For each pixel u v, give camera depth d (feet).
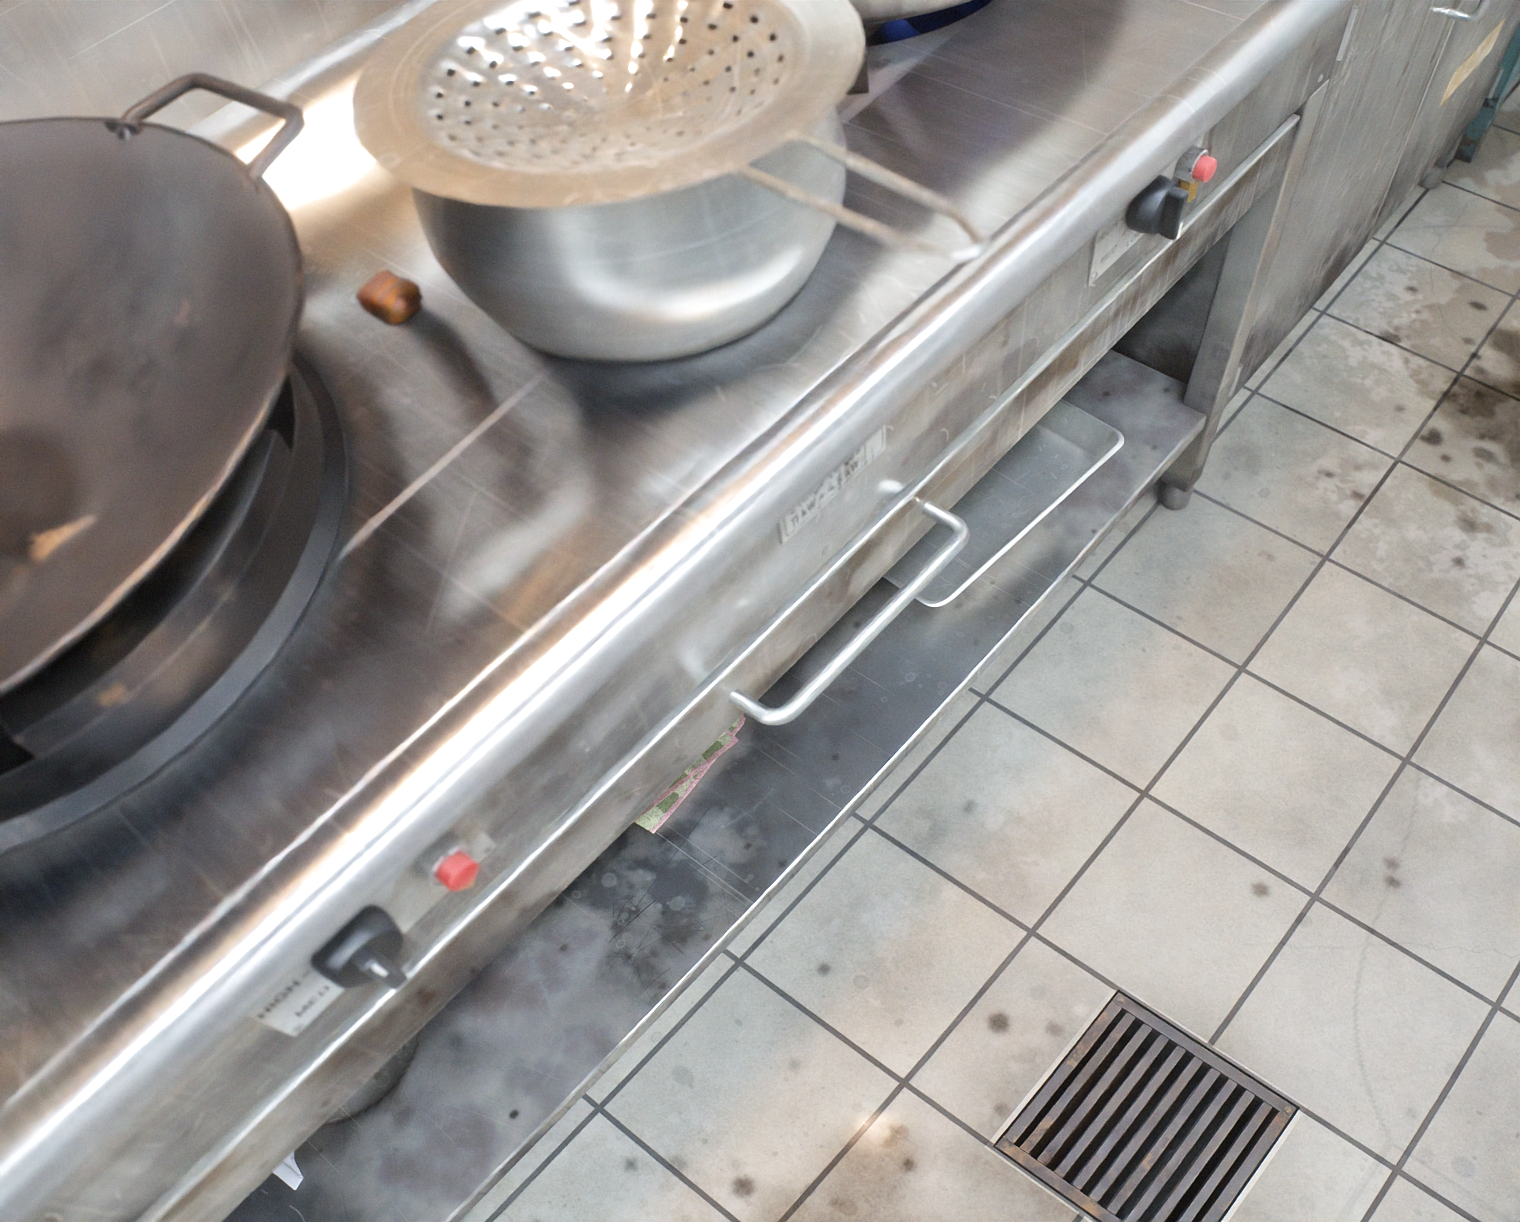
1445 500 4.673
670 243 1.658
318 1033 1.861
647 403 1.880
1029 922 3.900
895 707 3.697
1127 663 4.401
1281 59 2.347
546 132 1.783
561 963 3.338
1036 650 4.466
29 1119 1.320
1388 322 5.237
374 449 1.881
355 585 1.735
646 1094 3.698
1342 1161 3.383
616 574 1.686
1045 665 4.428
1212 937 3.810
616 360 1.893
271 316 1.610
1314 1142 3.423
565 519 1.767
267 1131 1.885
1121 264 2.644
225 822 1.538
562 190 1.544
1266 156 2.982
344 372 1.986
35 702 1.427
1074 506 4.057
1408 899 3.806
